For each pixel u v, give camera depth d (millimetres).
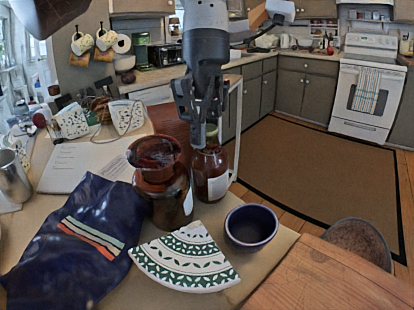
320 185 882
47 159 291
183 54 244
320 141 1417
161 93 1076
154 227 184
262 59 1835
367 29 1462
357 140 1225
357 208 520
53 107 692
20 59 2482
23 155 226
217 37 230
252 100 1770
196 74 219
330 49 1529
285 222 670
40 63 1966
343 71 1307
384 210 379
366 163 870
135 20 1516
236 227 177
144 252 92
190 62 230
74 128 414
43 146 337
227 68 1477
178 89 202
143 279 85
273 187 1006
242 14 2039
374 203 473
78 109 429
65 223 137
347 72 1304
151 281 84
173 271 73
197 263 84
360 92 1157
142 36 1247
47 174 233
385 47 1214
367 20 1385
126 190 222
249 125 1810
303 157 1259
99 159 335
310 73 1731
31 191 164
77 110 427
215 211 221
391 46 1144
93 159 330
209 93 229
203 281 62
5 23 2016
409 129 698
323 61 1573
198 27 231
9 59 2178
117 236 130
